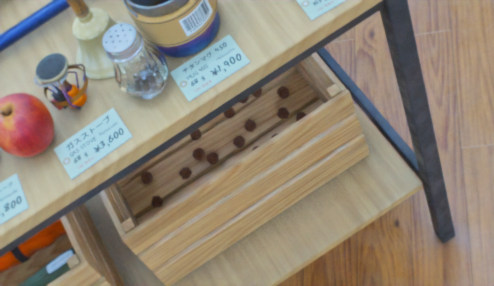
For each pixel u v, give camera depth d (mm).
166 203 1477
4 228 920
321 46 999
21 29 1040
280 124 1509
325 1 954
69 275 1246
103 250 1431
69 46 1035
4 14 1099
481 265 1496
